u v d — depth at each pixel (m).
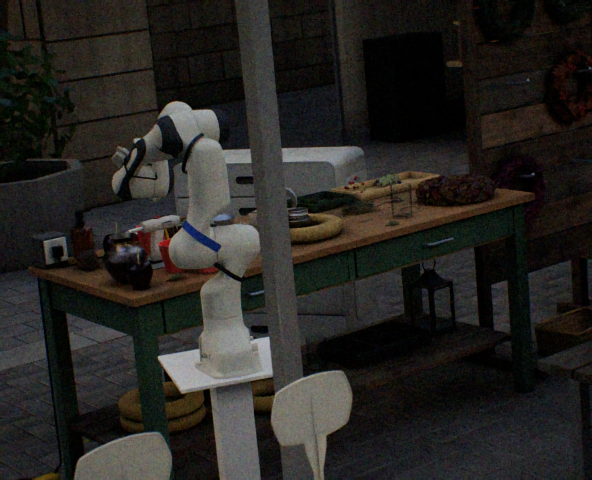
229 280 3.687
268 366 3.710
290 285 1.830
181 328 4.310
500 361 5.653
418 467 4.706
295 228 4.701
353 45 12.222
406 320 5.706
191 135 3.654
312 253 4.558
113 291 4.269
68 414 4.821
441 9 12.820
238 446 3.789
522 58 5.639
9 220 8.242
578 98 5.877
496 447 4.816
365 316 6.242
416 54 11.938
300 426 1.632
